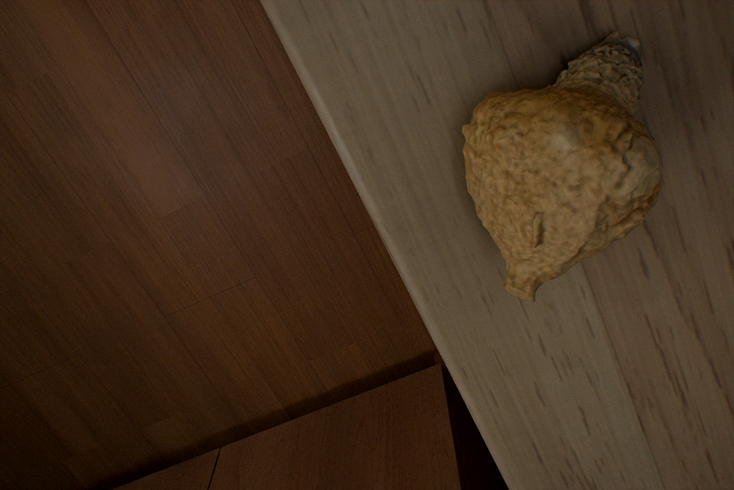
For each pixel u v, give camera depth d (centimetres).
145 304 113.7
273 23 11.7
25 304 113.8
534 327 14.4
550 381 15.0
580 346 14.6
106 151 101.6
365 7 11.5
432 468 90.2
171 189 104.3
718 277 13.8
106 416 124.7
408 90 12.1
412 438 97.2
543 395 15.2
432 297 14.1
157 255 109.5
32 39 94.2
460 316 14.3
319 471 100.4
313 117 99.2
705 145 12.6
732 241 13.5
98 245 108.7
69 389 121.9
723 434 15.7
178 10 92.4
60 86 97.2
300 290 112.5
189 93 97.6
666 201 13.1
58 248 109.0
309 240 108.3
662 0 11.4
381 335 116.5
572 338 14.5
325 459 102.2
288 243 108.5
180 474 116.9
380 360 118.9
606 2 11.4
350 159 12.7
